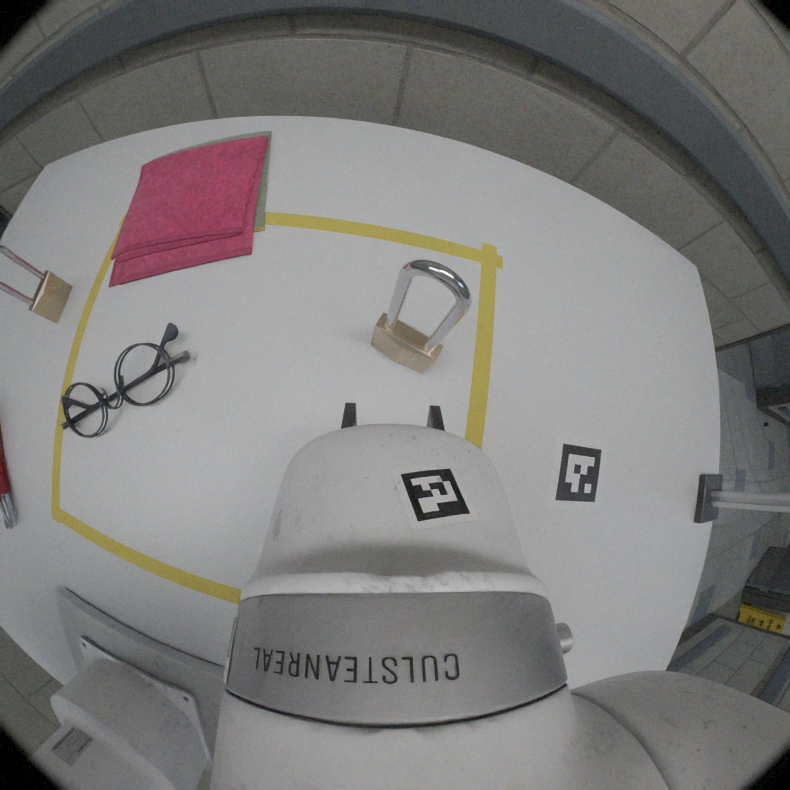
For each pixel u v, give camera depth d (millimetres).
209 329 185
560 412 218
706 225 435
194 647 142
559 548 200
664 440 236
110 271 175
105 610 128
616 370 236
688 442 244
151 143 200
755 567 1313
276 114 423
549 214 255
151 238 176
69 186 173
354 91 380
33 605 96
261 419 183
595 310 242
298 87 363
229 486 172
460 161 248
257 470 177
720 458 1295
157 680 112
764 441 1510
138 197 178
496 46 256
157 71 235
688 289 290
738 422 1404
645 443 230
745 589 1221
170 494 163
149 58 195
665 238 547
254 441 180
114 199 184
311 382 192
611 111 304
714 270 556
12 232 144
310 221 211
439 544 58
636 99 243
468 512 67
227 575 160
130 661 112
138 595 141
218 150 195
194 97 334
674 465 235
